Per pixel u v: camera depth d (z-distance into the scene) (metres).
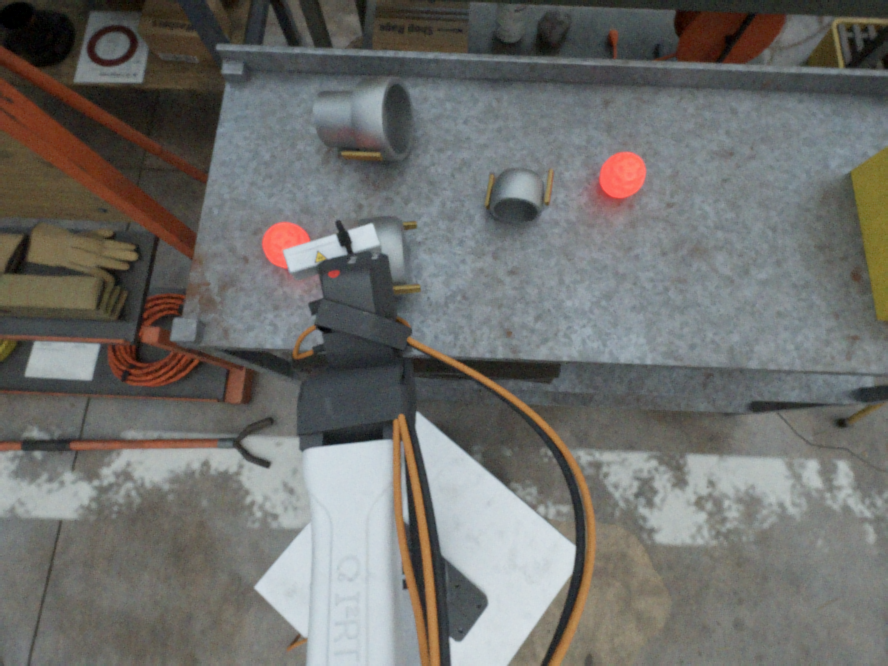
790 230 0.690
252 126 0.726
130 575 1.392
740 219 0.694
